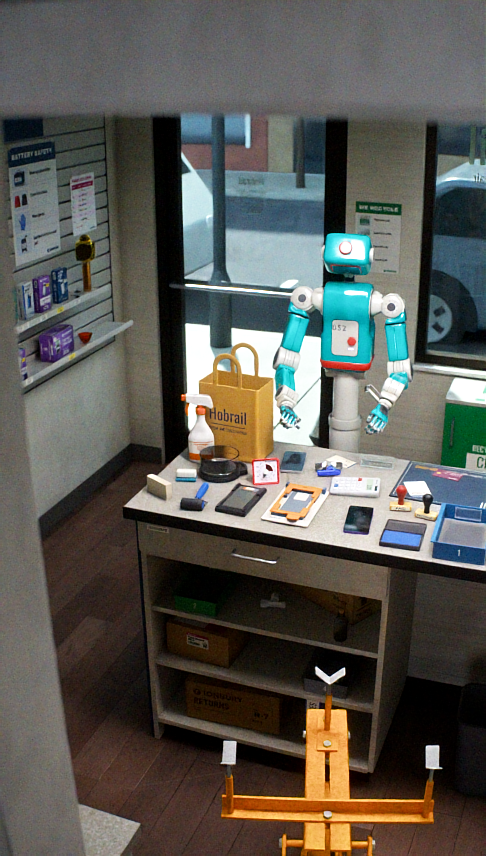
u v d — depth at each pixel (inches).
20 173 143.41
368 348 118.84
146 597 107.28
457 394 156.49
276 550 97.25
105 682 126.92
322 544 93.50
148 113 20.86
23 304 144.30
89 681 127.07
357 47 18.05
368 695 104.39
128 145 172.23
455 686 118.96
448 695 119.02
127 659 132.12
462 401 153.66
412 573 110.49
